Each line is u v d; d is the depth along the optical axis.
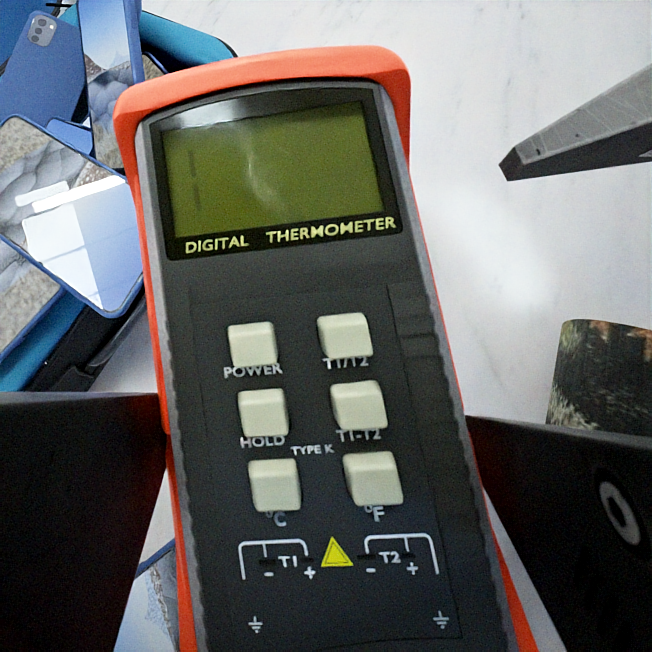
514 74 0.344
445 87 0.356
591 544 0.056
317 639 0.077
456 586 0.075
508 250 0.280
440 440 0.079
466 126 0.333
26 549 0.051
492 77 0.349
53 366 0.253
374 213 0.086
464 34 0.378
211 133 0.096
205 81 0.094
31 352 0.245
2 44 0.415
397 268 0.084
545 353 0.247
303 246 0.087
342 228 0.087
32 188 0.260
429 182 0.318
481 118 0.333
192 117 0.094
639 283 0.251
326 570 0.078
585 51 0.338
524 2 0.378
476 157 0.318
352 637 0.076
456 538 0.077
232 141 0.095
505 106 0.332
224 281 0.088
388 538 0.078
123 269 0.233
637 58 0.323
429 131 0.339
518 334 0.255
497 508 0.084
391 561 0.077
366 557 0.078
